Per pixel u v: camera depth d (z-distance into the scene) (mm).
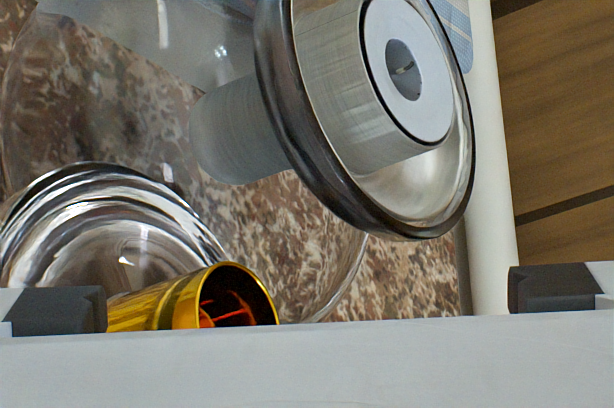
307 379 117
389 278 507
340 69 334
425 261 531
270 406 75
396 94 341
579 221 575
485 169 555
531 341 124
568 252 573
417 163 373
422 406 111
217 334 129
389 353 122
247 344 126
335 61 335
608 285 171
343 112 336
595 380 115
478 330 127
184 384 117
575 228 575
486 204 548
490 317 133
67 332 165
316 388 115
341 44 336
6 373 121
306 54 341
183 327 258
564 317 131
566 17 620
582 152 588
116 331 267
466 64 534
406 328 129
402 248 521
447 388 114
